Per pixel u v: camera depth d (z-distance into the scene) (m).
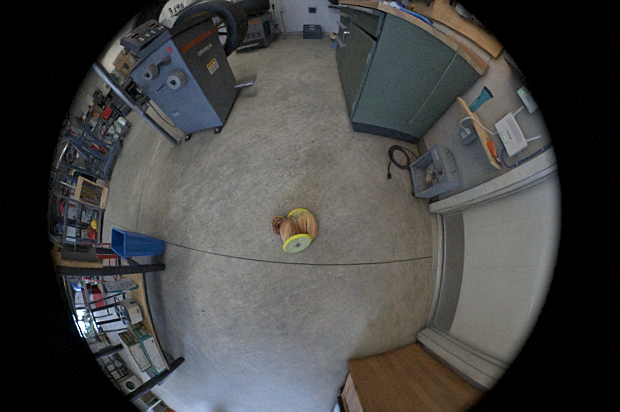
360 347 0.637
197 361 0.570
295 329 0.680
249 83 0.880
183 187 0.858
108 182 0.960
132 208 0.839
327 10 0.863
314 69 1.112
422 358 0.403
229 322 0.681
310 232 0.712
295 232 0.685
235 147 0.906
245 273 0.748
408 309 0.677
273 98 1.003
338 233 0.788
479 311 0.264
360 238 0.780
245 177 0.858
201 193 0.845
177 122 0.762
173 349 0.568
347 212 0.810
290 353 0.639
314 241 0.781
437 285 0.692
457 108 0.398
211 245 0.778
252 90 1.043
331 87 1.033
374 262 0.752
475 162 0.382
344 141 0.902
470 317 0.311
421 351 0.473
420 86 0.417
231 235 0.790
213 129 0.954
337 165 0.866
